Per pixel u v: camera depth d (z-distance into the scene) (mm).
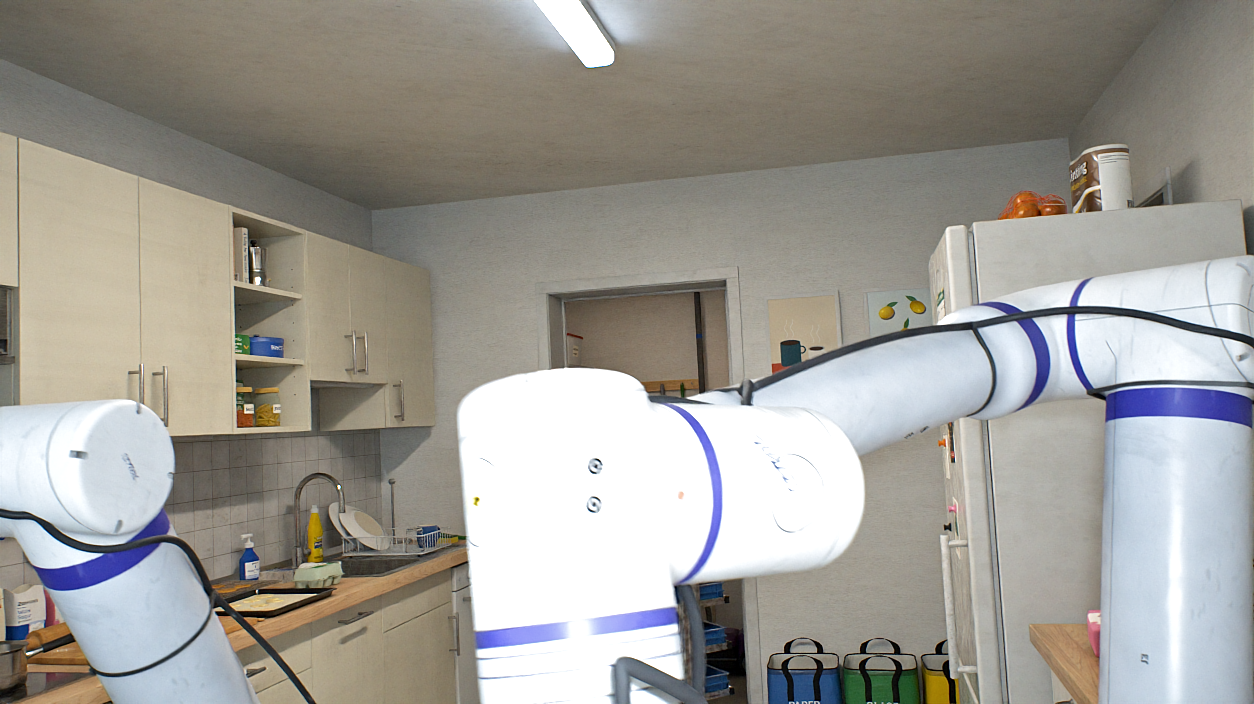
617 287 4437
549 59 2890
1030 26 2819
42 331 2350
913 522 4089
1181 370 854
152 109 3153
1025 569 2310
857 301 4193
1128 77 3161
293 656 2846
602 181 4393
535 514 454
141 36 2584
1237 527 826
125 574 891
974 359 885
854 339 4187
